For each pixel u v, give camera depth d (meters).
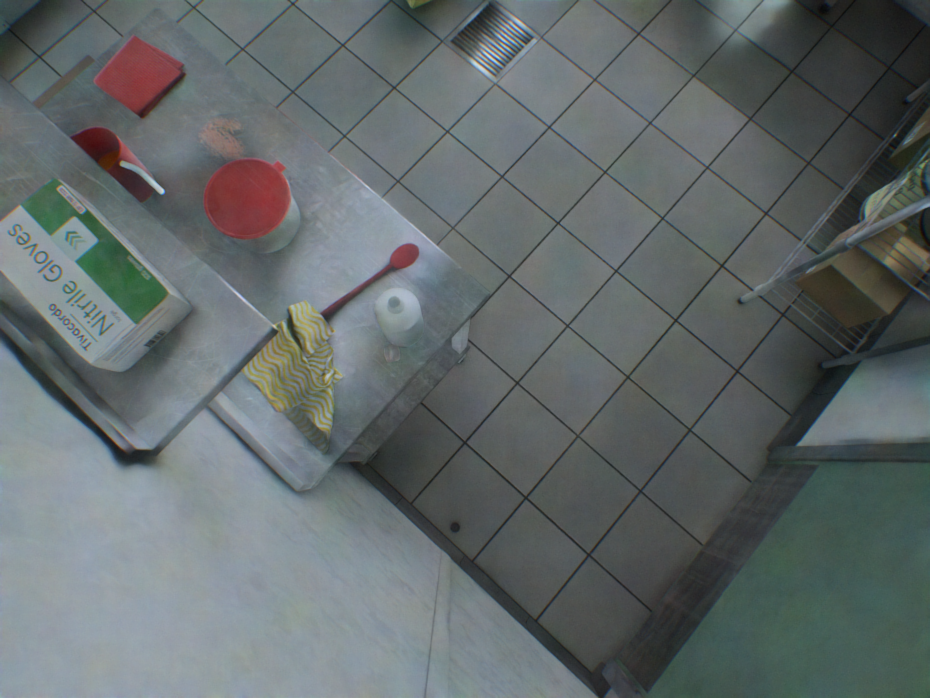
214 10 2.419
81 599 0.411
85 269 0.660
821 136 2.349
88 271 0.659
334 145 2.312
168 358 0.708
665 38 2.425
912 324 1.937
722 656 1.496
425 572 1.405
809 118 2.363
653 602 2.001
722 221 2.273
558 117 2.350
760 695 1.288
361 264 1.277
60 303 0.651
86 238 0.667
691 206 2.283
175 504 0.658
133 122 1.334
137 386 0.701
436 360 1.908
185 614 0.493
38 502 0.467
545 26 2.427
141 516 0.576
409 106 2.348
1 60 2.361
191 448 0.859
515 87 2.371
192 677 0.432
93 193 0.747
